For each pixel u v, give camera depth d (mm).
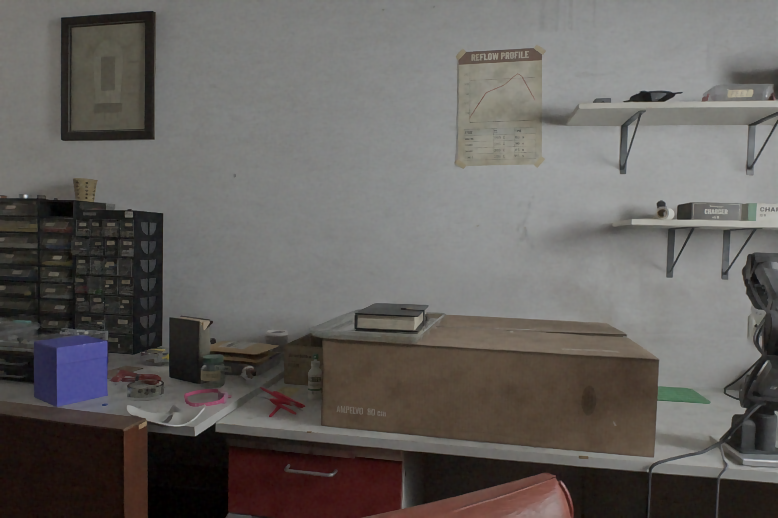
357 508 1325
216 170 2094
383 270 1987
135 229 1967
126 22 2117
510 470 1927
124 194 2172
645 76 1799
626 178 1822
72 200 2011
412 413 1281
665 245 1806
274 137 2046
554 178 1865
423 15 1928
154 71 2111
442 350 1260
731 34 1745
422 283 1962
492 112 1893
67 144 2213
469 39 1901
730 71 1750
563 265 1869
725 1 1745
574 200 1855
